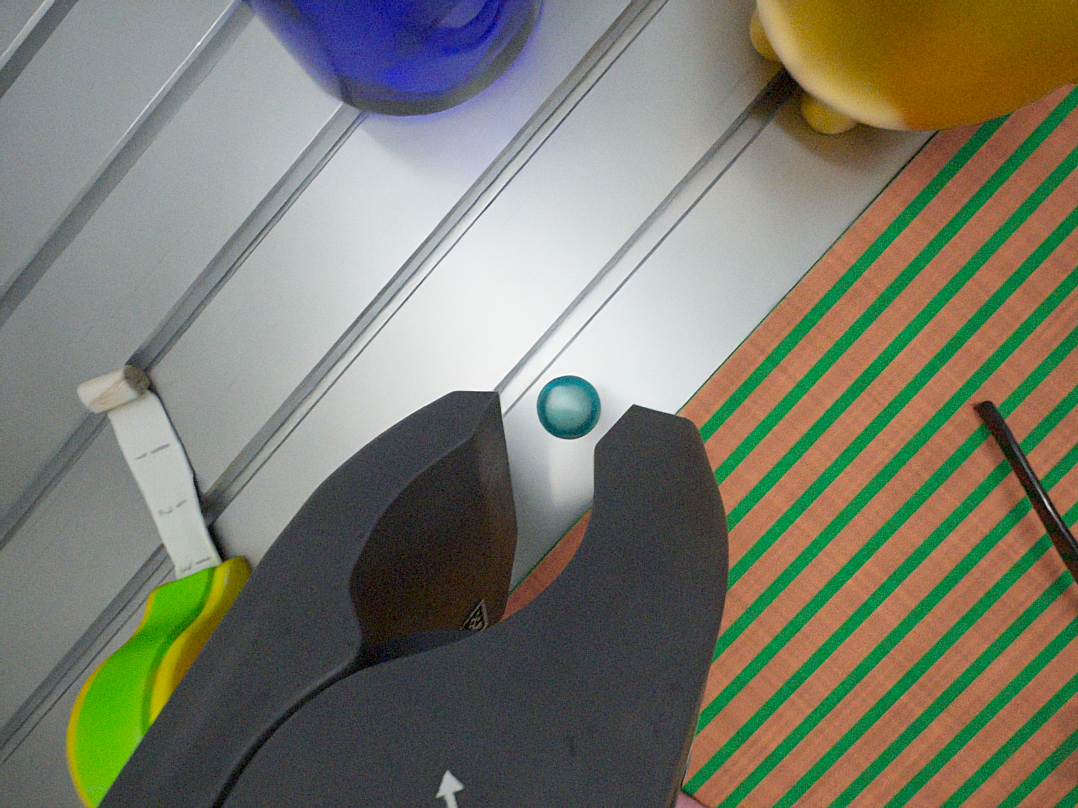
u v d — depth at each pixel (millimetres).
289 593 88
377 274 225
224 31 229
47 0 228
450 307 224
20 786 241
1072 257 209
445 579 131
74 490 235
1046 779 216
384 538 103
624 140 218
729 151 228
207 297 241
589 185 220
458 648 79
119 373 218
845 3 146
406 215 224
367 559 96
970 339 212
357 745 70
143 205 229
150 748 71
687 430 127
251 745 71
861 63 155
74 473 235
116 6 226
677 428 127
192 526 226
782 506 217
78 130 229
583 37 218
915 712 218
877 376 214
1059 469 212
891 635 217
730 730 222
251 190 226
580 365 222
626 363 221
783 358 215
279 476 230
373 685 75
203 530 226
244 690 76
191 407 231
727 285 218
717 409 217
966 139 209
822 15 153
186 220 228
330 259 226
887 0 139
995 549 214
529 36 219
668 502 102
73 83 228
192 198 228
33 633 238
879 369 214
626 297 221
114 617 249
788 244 217
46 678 239
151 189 228
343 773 67
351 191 224
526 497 225
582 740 69
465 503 130
